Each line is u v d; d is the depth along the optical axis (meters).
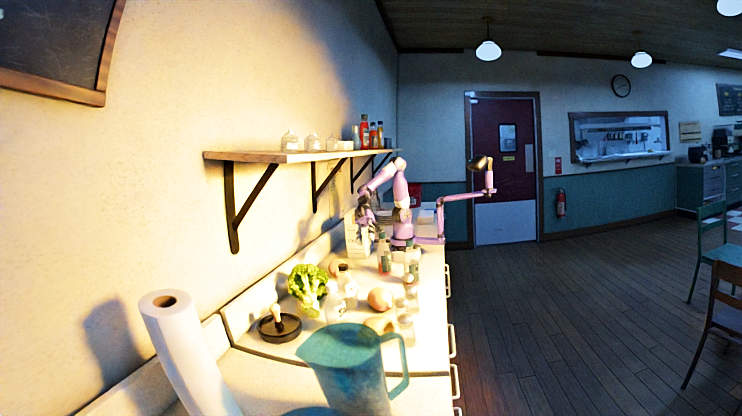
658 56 4.128
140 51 0.276
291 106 0.946
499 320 1.817
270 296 0.595
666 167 4.065
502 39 3.485
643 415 0.723
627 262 2.608
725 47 3.492
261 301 0.545
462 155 3.589
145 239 0.250
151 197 0.292
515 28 3.144
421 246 1.289
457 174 3.545
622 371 1.095
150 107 0.312
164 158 0.345
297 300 0.666
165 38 0.342
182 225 0.367
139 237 0.235
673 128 4.188
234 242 0.534
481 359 1.366
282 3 0.832
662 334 1.334
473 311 1.957
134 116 0.268
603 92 4.040
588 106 3.966
